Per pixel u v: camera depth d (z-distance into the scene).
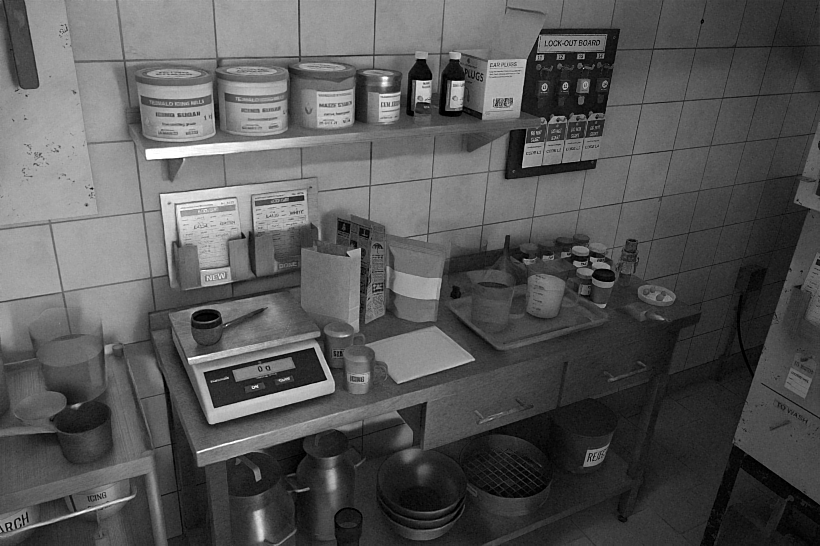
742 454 1.991
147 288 1.696
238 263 1.719
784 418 1.834
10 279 1.534
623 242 2.496
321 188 1.815
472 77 1.736
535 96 1.970
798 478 1.826
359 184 1.865
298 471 1.941
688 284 2.800
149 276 1.686
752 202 2.781
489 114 1.735
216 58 1.553
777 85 2.552
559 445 2.270
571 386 1.838
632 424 2.865
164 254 1.682
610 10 2.034
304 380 1.484
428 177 1.965
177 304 1.752
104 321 1.678
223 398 1.408
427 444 1.655
